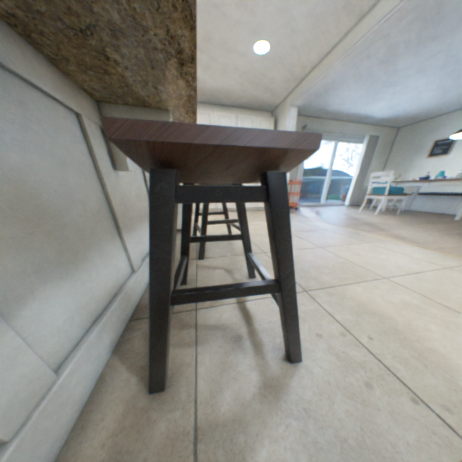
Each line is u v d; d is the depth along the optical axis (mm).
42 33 271
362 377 368
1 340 209
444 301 620
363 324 513
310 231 1657
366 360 404
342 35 1543
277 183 237
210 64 1906
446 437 279
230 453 261
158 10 236
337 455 260
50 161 322
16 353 224
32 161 286
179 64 338
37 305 269
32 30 266
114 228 532
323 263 937
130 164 589
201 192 228
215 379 363
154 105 503
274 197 243
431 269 871
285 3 1280
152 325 279
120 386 349
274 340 457
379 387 349
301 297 640
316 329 494
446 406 319
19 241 252
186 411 310
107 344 405
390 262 953
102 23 255
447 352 425
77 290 355
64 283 324
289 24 1442
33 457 224
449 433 283
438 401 326
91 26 259
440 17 1379
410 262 954
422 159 3473
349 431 285
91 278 402
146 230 839
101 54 313
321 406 318
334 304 602
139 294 625
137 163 208
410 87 2319
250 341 454
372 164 4068
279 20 1408
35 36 277
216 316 543
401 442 273
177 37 278
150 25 258
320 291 679
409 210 3409
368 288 700
